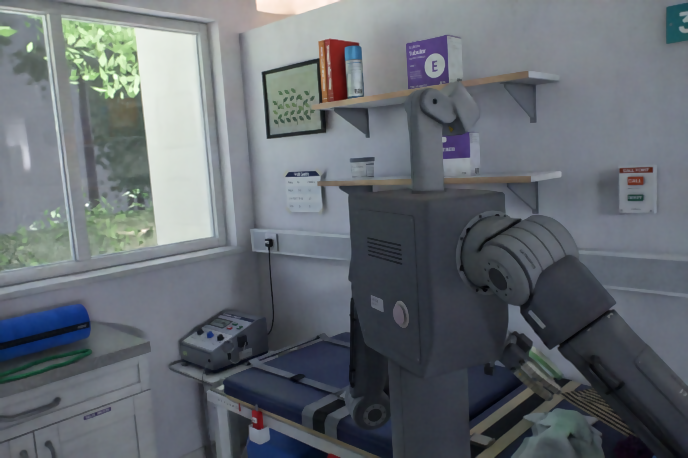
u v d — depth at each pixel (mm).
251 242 2921
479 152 1891
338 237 2489
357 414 1362
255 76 2830
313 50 2534
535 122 1859
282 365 2138
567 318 783
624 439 1456
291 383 1957
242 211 2936
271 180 2852
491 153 2007
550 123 1850
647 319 1726
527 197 1848
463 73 2041
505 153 1971
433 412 1027
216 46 2817
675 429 737
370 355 1326
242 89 2907
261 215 2945
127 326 2510
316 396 1839
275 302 2961
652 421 740
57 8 2329
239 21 2877
